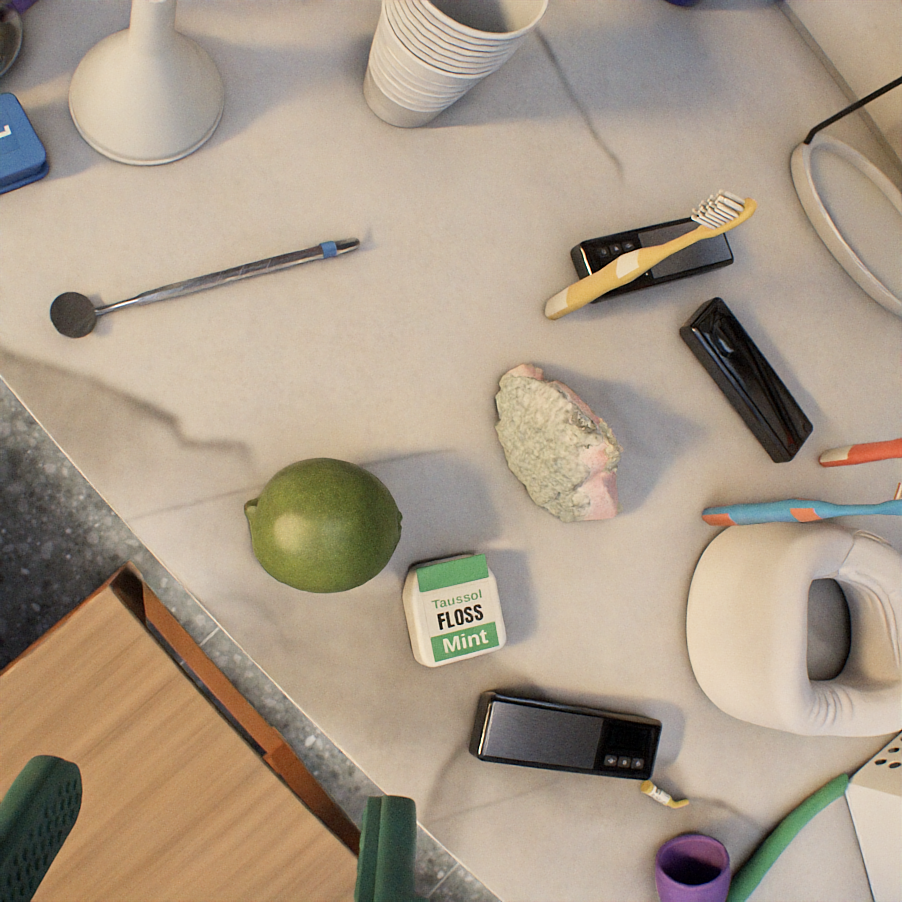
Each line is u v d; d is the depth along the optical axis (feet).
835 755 1.723
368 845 0.542
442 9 1.364
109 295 1.300
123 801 1.355
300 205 1.427
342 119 1.470
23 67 1.277
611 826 1.512
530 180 1.591
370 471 1.423
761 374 1.666
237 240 1.383
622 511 1.584
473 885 4.626
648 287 1.606
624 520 1.584
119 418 1.289
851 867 1.718
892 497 1.854
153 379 1.313
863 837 1.707
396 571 1.421
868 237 1.885
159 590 4.220
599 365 1.599
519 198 1.578
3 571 3.952
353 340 1.436
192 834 1.389
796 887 1.656
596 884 1.490
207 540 1.318
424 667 1.420
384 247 1.473
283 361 1.390
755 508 1.480
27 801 0.535
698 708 1.603
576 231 1.615
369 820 0.569
